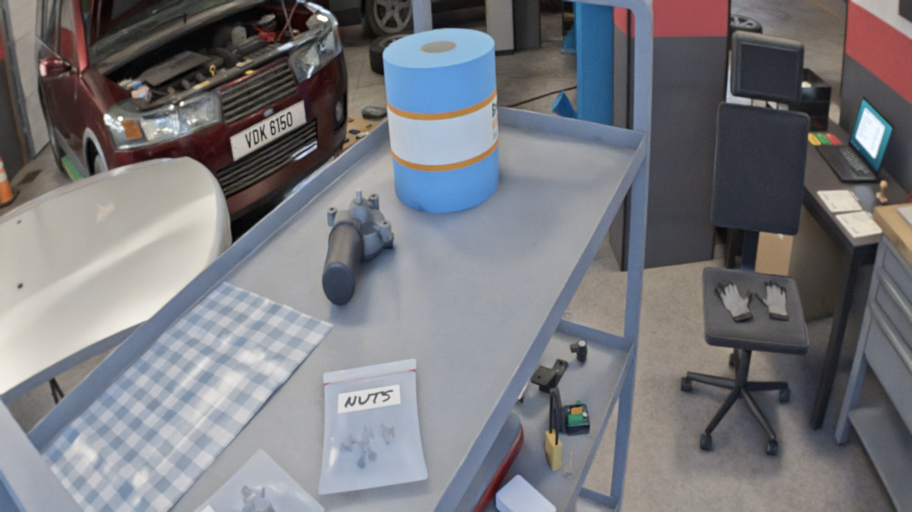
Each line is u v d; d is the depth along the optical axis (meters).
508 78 6.164
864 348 2.193
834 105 5.331
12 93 5.735
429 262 0.986
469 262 0.977
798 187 2.426
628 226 3.479
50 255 2.083
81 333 1.820
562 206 1.083
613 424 2.726
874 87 2.663
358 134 5.308
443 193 1.084
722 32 3.072
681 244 3.539
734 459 2.471
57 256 2.076
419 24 1.387
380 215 1.017
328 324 0.886
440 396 0.764
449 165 1.065
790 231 2.499
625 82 3.203
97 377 0.791
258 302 0.936
